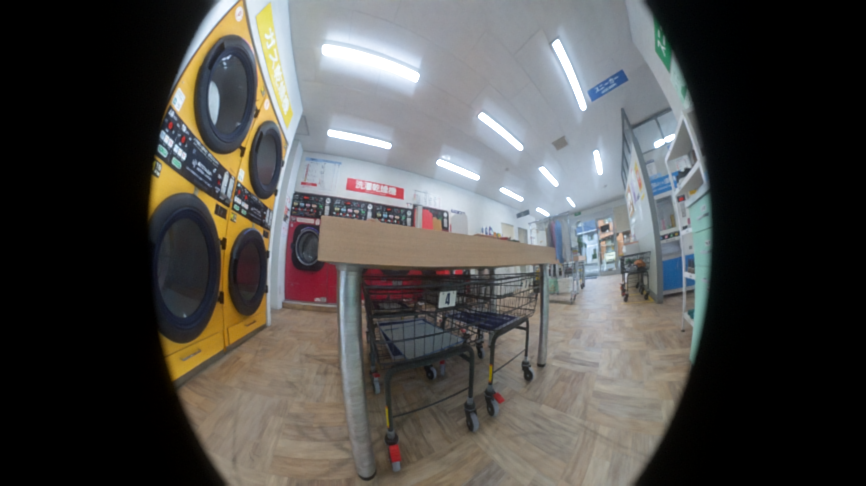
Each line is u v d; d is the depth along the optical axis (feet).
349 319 1.277
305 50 3.355
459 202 14.403
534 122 6.944
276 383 1.837
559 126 6.647
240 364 1.592
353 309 1.317
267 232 4.249
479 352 4.091
